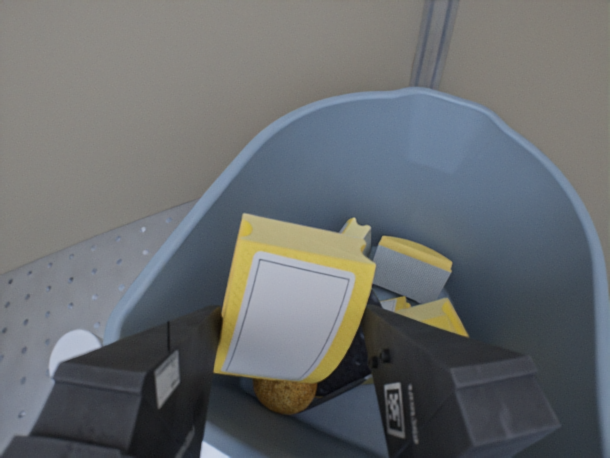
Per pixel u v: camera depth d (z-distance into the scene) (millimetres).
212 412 169
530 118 384
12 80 295
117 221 541
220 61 404
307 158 330
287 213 361
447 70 503
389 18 441
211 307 148
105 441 53
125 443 53
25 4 252
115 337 171
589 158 316
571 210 217
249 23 378
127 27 318
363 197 412
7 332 429
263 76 448
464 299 401
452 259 410
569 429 142
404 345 99
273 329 146
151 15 320
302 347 153
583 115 305
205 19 352
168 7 321
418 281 409
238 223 274
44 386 380
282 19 389
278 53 428
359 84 524
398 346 105
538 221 259
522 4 318
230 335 145
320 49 446
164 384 75
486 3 367
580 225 205
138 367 68
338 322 149
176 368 86
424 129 329
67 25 283
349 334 153
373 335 137
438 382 74
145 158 471
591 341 155
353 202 418
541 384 186
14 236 455
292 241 147
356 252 155
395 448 98
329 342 153
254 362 158
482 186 319
